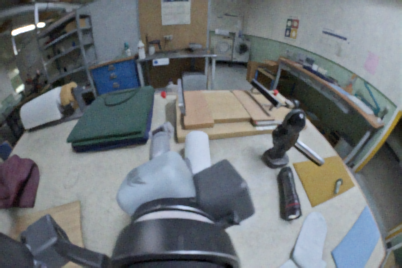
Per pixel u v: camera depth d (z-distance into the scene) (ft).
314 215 0.673
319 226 0.606
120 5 3.870
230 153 1.108
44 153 0.947
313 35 5.077
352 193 0.731
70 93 1.223
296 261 0.462
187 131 1.178
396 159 4.033
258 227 0.679
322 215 0.665
